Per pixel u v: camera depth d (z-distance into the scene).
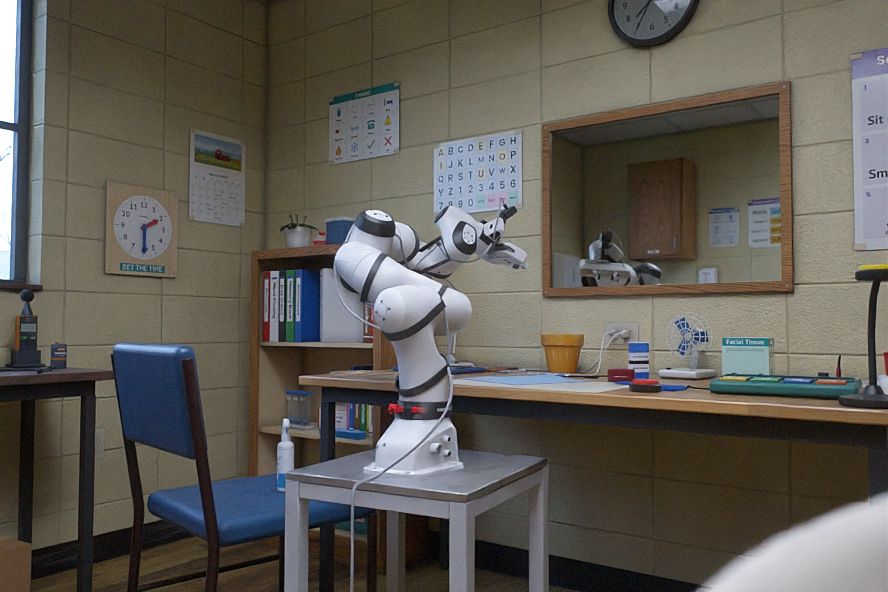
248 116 3.484
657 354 2.418
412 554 2.840
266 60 3.581
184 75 3.205
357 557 2.772
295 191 3.441
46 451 2.699
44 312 2.703
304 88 3.429
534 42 2.725
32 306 2.669
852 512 0.273
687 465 2.349
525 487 1.585
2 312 2.587
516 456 1.720
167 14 3.144
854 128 2.102
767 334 2.224
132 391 1.858
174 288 3.144
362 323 3.011
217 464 3.303
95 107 2.877
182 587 2.567
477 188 2.844
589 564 2.527
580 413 1.788
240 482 2.106
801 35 2.196
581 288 2.563
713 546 2.295
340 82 3.295
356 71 3.241
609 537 2.493
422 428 1.537
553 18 2.682
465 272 2.870
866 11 2.099
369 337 2.862
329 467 1.580
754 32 2.274
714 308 2.317
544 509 1.679
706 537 2.308
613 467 2.493
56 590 2.534
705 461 2.317
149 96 3.067
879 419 1.382
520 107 2.750
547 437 2.641
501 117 2.797
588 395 1.723
